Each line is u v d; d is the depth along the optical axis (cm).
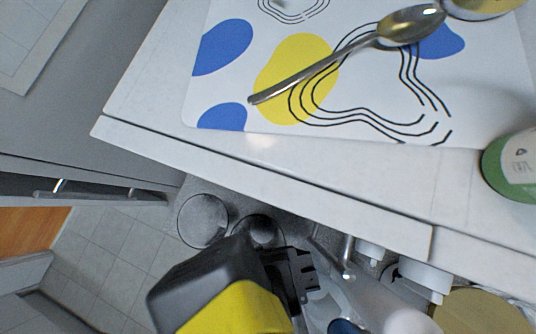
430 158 12.6
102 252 136.7
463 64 13.7
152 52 19.3
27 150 17.4
